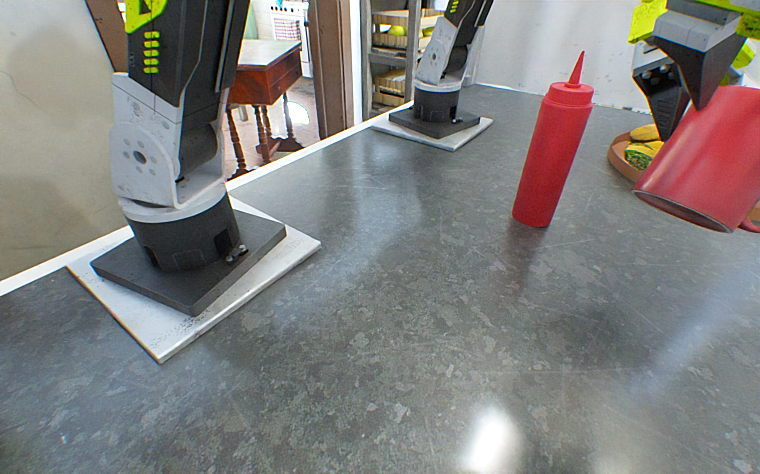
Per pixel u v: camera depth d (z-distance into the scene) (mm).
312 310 343
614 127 774
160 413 262
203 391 276
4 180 937
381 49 1817
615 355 309
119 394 273
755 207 476
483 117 812
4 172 932
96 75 1012
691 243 441
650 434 256
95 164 1089
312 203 500
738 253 427
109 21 983
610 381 289
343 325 330
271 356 302
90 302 346
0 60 855
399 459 240
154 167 285
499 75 1034
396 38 1772
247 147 2734
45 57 915
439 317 339
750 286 381
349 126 1986
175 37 214
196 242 338
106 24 980
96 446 243
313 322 332
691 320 342
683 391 283
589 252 423
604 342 320
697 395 281
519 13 929
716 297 367
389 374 291
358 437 251
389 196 520
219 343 311
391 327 329
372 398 274
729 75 333
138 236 330
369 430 255
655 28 237
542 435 254
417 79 712
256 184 541
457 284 376
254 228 409
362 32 1791
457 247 426
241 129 3035
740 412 270
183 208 317
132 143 277
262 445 246
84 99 1010
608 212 496
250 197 510
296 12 3995
